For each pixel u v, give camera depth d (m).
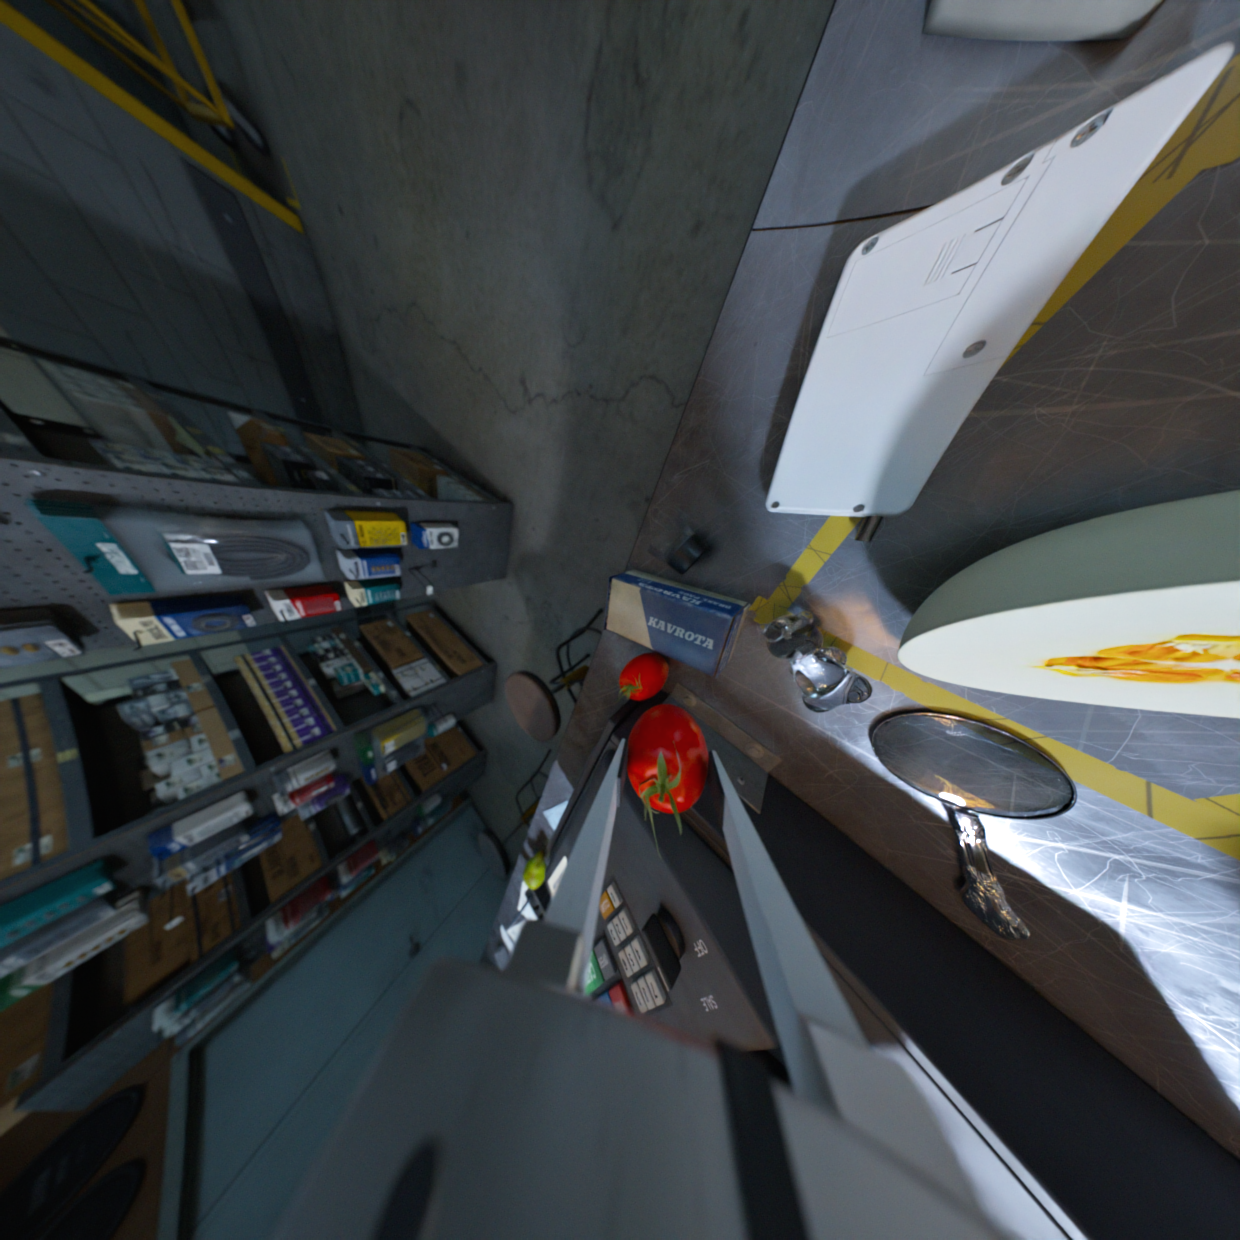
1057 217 0.163
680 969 0.246
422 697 2.312
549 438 1.639
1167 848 0.215
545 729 1.219
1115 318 0.175
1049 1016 0.263
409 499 1.515
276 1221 2.787
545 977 0.074
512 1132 0.052
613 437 1.403
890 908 0.273
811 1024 0.071
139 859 1.641
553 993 0.062
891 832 0.287
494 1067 0.056
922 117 0.192
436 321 1.913
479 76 1.366
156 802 1.728
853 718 0.274
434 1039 0.058
